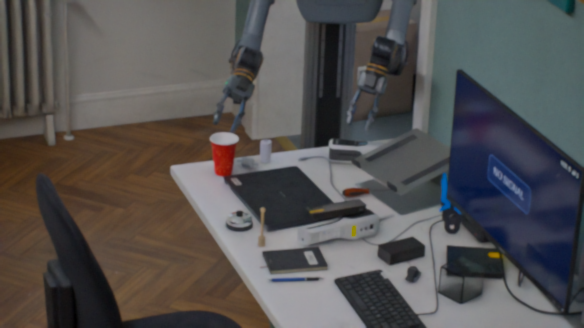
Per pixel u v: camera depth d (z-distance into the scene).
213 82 6.373
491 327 3.496
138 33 6.157
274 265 3.713
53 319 3.541
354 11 4.712
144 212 5.559
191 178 4.176
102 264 5.185
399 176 4.039
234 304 4.971
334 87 5.032
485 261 3.754
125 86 6.238
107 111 6.243
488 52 4.151
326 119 5.081
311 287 3.643
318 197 4.052
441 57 4.443
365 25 6.295
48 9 5.814
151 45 6.201
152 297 4.992
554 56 3.805
